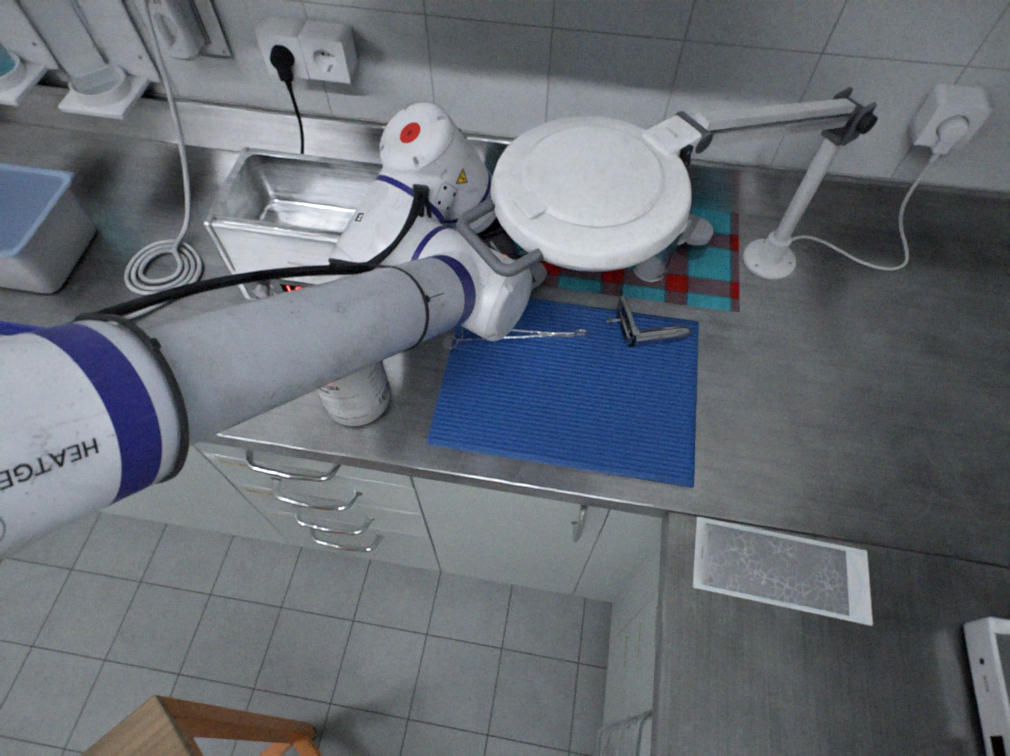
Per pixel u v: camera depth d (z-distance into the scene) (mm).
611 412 995
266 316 484
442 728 1583
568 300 1106
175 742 843
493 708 1605
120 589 1752
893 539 899
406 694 1621
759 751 772
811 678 811
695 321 1080
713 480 942
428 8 997
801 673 814
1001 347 1055
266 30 1028
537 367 1036
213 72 1169
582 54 1017
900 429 983
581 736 1574
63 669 1654
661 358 1044
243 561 1788
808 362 1043
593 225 601
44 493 330
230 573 1772
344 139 1217
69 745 1571
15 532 325
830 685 807
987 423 987
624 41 988
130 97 1155
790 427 985
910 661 821
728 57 982
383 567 1778
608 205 609
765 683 809
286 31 1026
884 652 826
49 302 1107
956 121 943
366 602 1732
